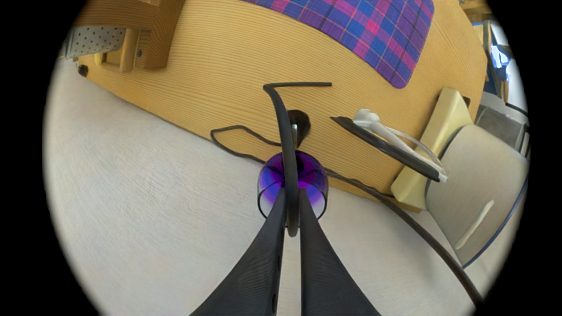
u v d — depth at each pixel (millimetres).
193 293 67
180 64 194
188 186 160
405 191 211
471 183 84
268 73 202
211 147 250
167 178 151
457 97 123
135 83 204
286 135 65
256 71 201
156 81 206
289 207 64
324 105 217
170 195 135
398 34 148
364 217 241
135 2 53
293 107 222
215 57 192
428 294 85
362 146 241
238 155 257
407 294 97
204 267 92
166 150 188
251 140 250
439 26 113
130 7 52
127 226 73
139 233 78
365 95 204
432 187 167
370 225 225
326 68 193
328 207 235
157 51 152
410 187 204
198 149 229
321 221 201
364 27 155
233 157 253
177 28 163
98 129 116
